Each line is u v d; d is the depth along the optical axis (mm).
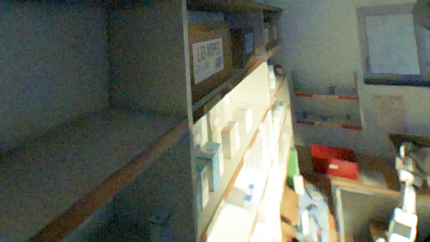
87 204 270
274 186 1207
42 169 329
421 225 1988
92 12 563
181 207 487
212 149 683
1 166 342
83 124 479
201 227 520
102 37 582
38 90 438
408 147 1263
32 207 258
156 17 538
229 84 728
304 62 2464
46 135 437
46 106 448
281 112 1728
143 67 545
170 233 470
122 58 572
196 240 473
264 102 1251
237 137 839
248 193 924
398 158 1288
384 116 2160
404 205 1147
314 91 2351
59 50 481
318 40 2420
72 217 253
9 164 346
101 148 378
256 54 1283
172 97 510
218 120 889
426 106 2041
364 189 1778
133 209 536
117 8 587
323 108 2367
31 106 425
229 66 807
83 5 542
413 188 1181
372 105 2202
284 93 2008
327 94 2236
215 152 667
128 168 331
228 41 821
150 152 375
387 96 2159
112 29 591
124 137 412
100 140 406
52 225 235
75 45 514
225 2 725
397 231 1089
